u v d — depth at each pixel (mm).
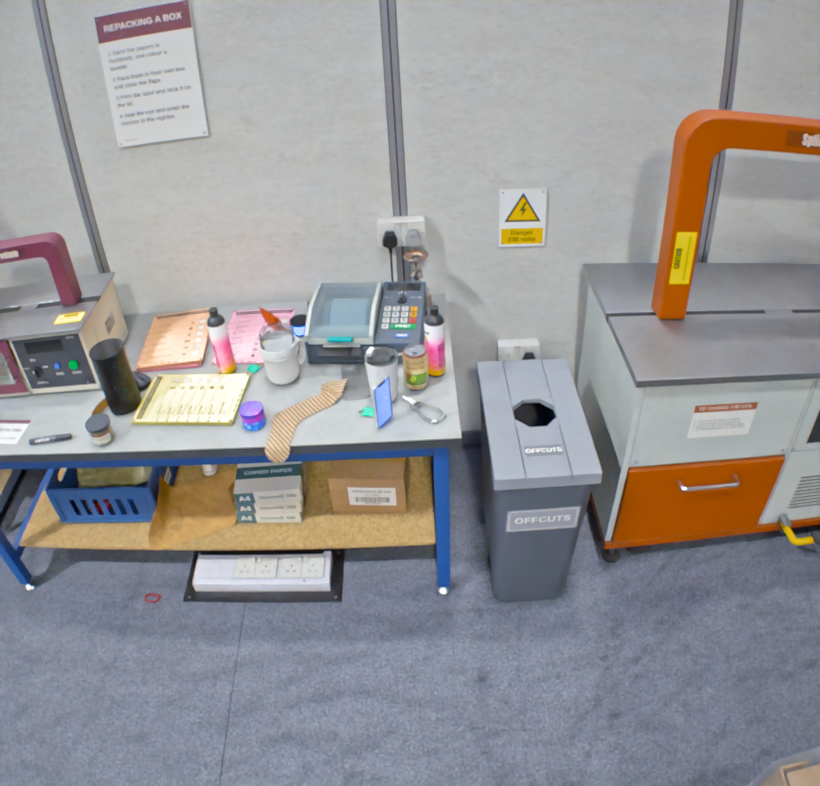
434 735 1761
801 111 1829
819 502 2047
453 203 2057
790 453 1892
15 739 1709
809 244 2130
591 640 1969
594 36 1723
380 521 2164
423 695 1863
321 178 1995
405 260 2175
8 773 1617
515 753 1701
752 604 2003
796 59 1723
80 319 1787
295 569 2180
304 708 1840
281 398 1838
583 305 2294
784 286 2013
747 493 1978
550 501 1777
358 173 1989
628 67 1778
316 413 1782
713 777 1572
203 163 1946
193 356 1981
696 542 2229
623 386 1854
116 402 1772
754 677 1797
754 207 2050
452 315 2313
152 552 2312
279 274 2199
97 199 1995
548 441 1805
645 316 1892
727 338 1793
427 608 2104
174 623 2076
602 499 2130
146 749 1721
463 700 1843
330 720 1808
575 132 1910
